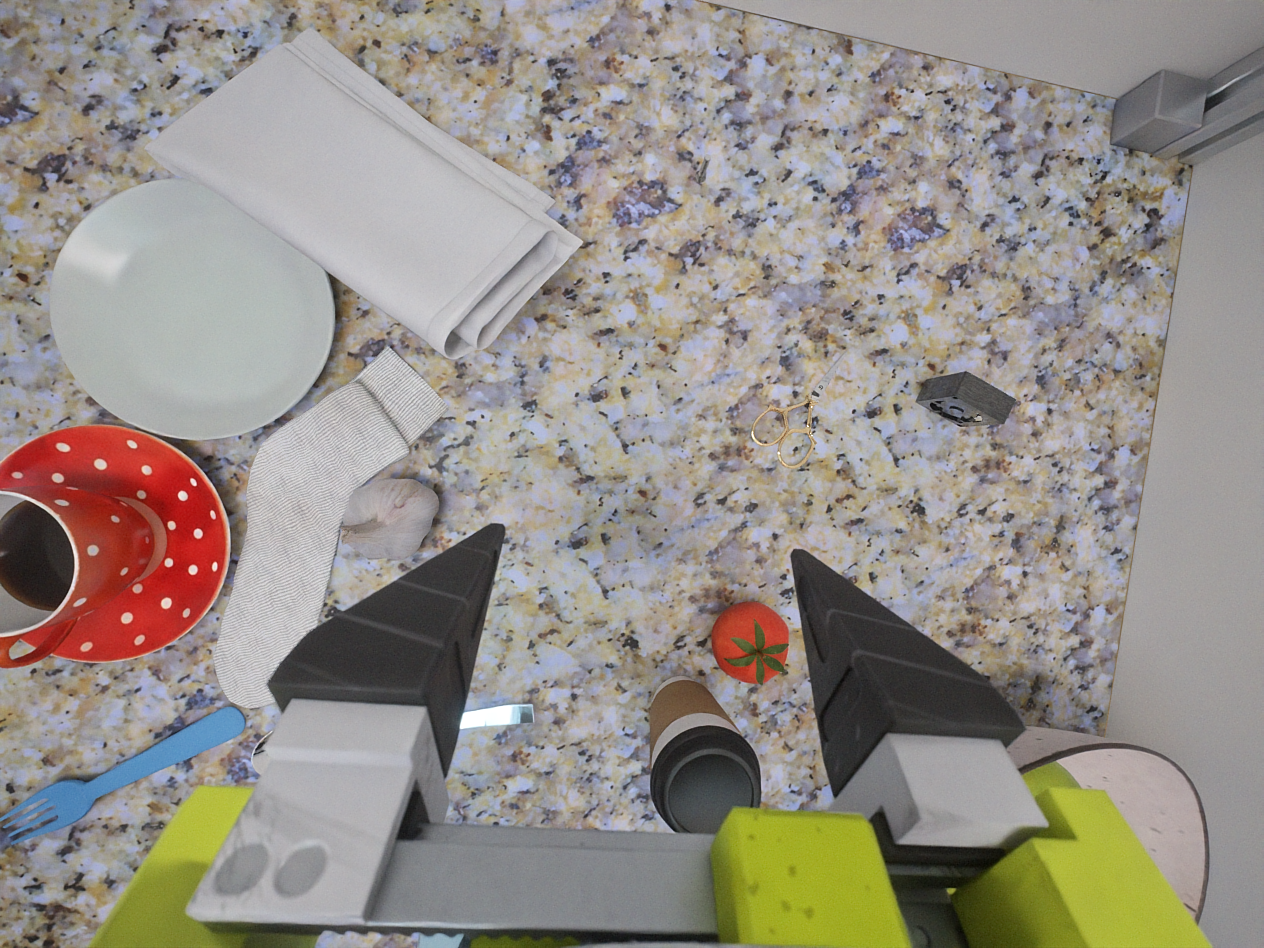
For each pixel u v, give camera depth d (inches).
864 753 3.95
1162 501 16.07
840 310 15.47
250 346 13.59
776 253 15.22
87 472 13.14
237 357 13.57
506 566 14.71
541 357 14.62
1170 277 16.56
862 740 3.99
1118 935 2.87
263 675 13.99
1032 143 15.93
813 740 15.82
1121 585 16.73
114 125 13.33
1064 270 16.18
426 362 14.31
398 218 11.50
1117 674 16.69
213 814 3.30
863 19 14.61
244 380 13.60
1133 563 16.66
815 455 15.54
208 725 13.76
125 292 13.24
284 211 11.18
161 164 12.22
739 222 15.08
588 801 15.16
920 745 3.65
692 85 14.81
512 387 14.57
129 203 12.74
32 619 11.43
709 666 15.41
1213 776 13.92
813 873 2.75
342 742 3.20
